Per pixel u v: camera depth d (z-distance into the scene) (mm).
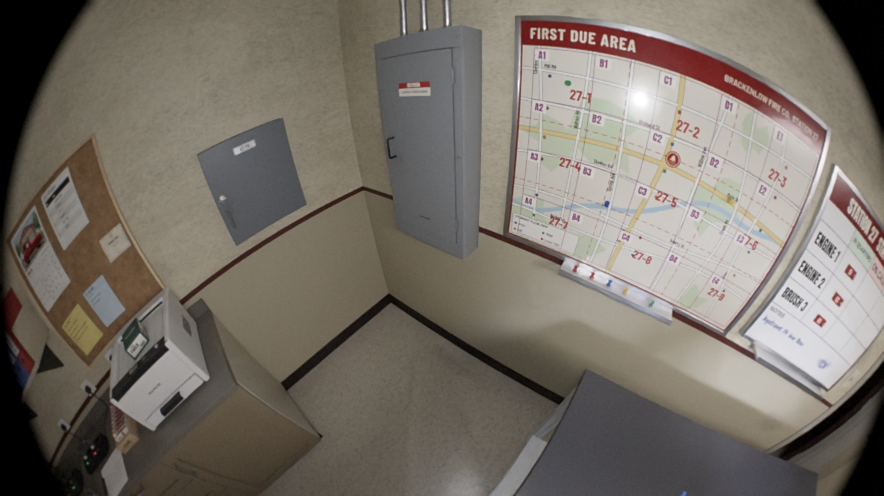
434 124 787
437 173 906
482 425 1365
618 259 742
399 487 1077
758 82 189
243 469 737
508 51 593
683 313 646
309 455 1165
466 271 1297
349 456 1196
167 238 648
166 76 369
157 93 374
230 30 480
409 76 723
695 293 593
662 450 455
